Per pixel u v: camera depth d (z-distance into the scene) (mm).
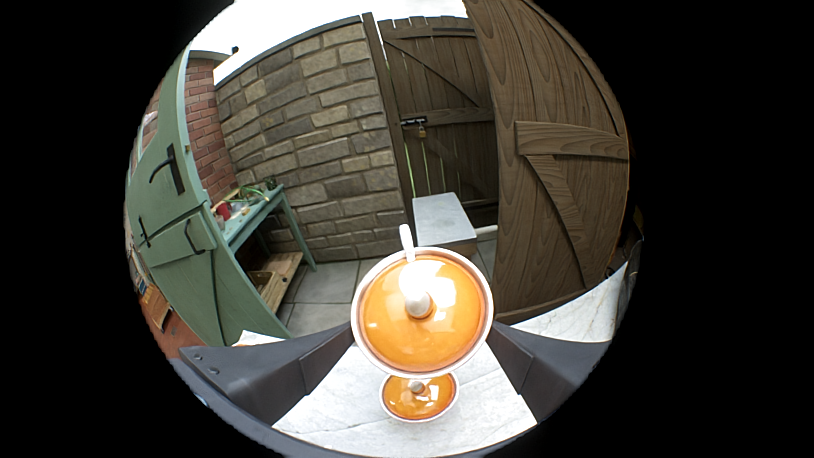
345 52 1054
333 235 1717
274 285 1258
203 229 461
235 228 935
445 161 1499
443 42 1073
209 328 677
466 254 996
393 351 121
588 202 497
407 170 1499
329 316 1315
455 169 1500
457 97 1271
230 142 1349
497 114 457
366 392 245
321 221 1662
